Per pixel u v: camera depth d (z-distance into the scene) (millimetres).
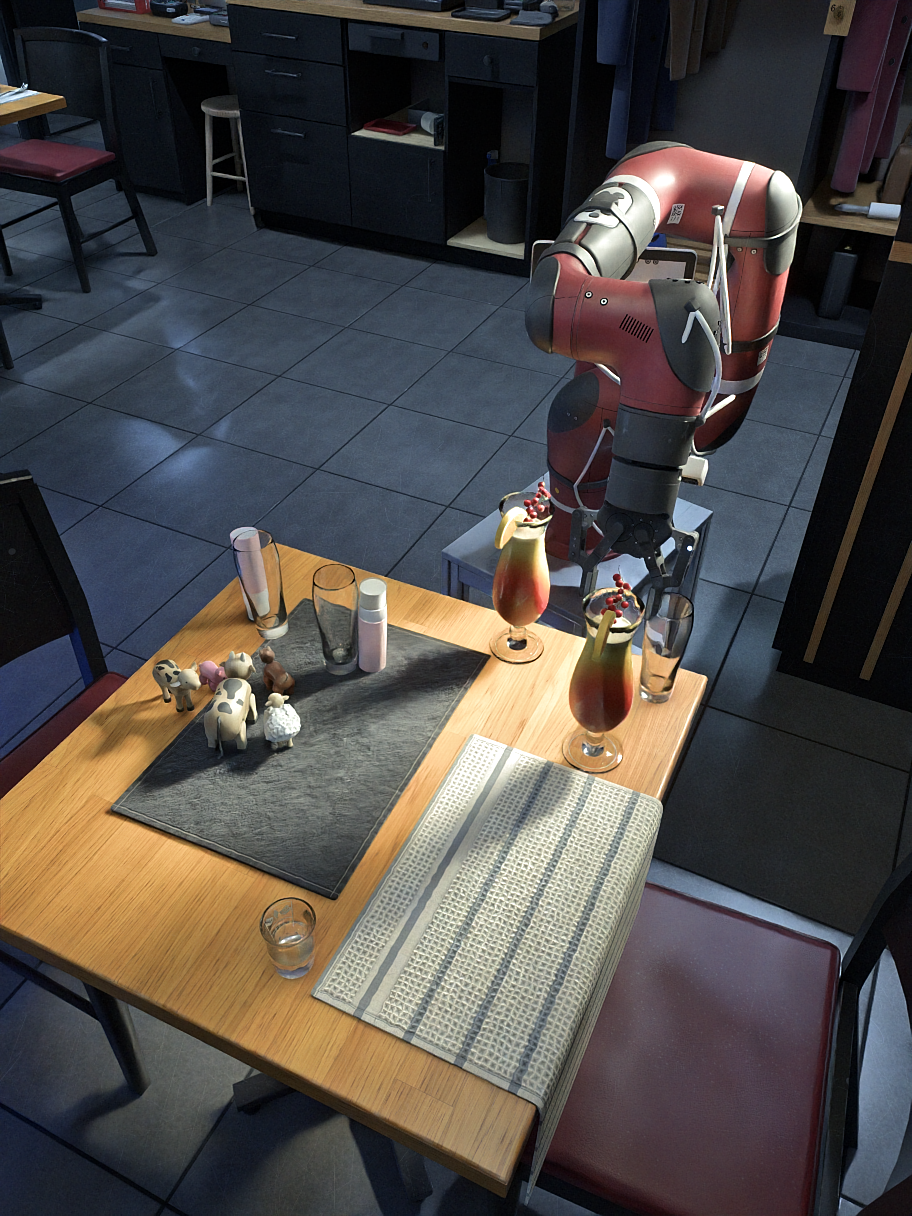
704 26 3756
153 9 4558
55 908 1063
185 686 1218
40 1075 1678
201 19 4500
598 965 1025
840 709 2356
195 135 4887
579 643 1396
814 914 1931
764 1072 1227
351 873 1095
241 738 1203
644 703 1307
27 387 3515
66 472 3099
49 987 1586
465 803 1172
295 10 4043
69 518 2911
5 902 1068
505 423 3374
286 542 2836
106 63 3926
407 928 1045
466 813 1161
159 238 4637
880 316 1855
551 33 3778
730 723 2315
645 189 1212
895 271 1800
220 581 2695
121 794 1180
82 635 1703
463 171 4295
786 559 2805
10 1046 1715
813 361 3757
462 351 3790
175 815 1152
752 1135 1169
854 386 1950
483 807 1168
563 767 1217
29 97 3584
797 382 3625
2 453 3179
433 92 4554
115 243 4578
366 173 4314
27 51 4057
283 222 4741
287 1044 953
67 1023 1746
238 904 1068
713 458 3217
